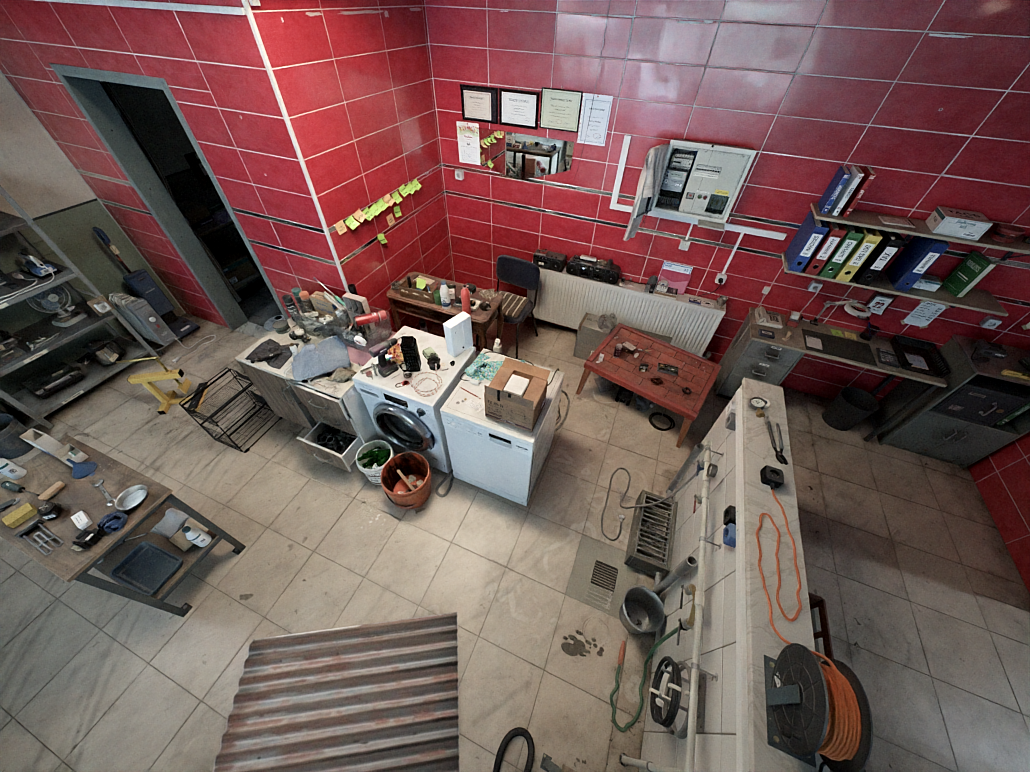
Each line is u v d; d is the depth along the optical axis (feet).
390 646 6.866
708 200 8.858
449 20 8.707
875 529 8.646
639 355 10.542
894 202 7.857
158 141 11.472
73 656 6.685
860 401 10.479
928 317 8.999
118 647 6.792
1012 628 7.341
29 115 9.111
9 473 6.086
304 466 9.407
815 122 7.509
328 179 7.662
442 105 10.028
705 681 4.655
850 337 9.602
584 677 6.658
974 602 7.642
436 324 13.458
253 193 8.072
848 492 9.277
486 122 9.833
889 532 8.614
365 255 9.295
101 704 6.257
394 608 7.319
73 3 6.607
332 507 8.692
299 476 9.213
